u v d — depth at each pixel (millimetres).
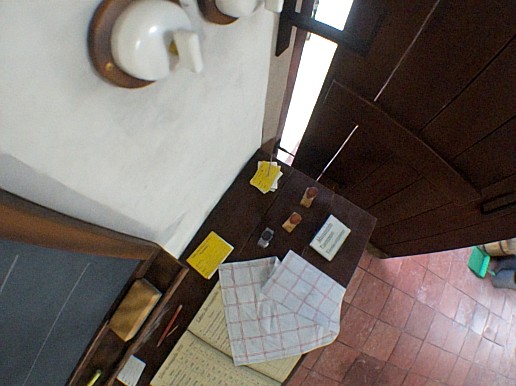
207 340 482
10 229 93
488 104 296
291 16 320
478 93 300
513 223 402
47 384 176
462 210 544
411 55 356
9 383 108
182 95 243
